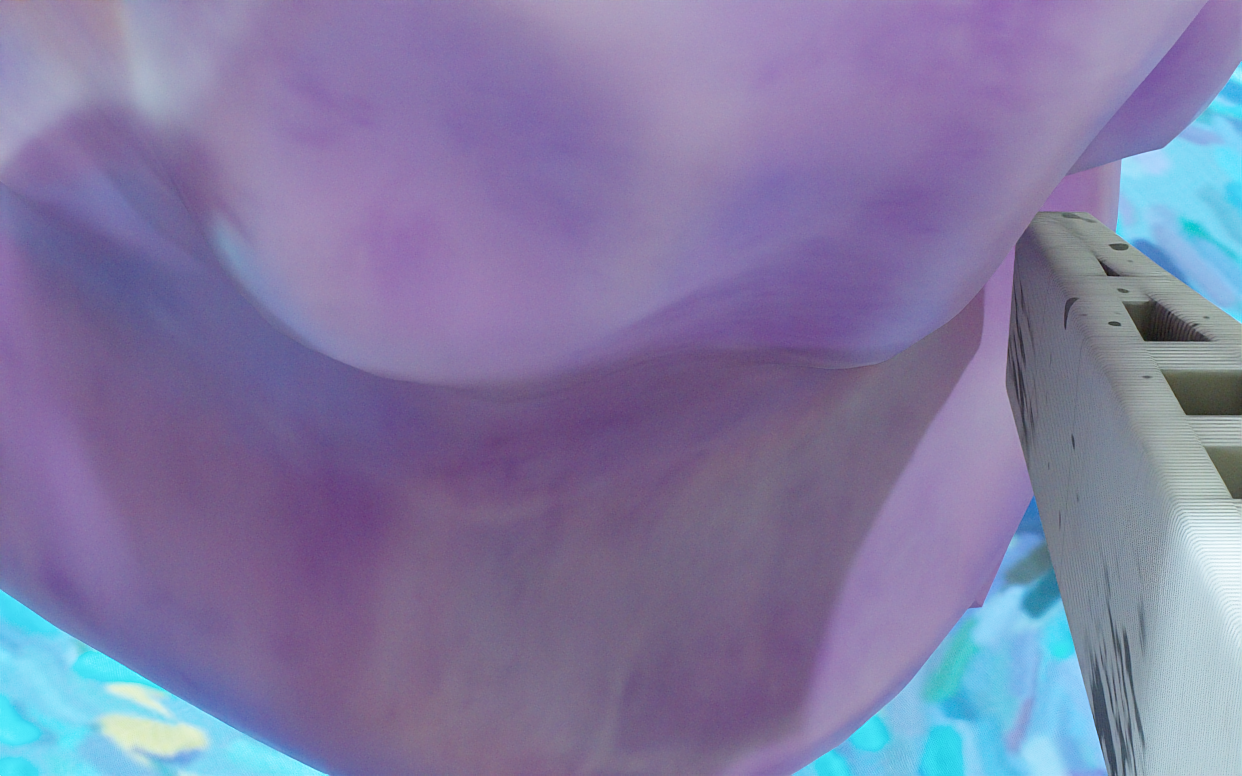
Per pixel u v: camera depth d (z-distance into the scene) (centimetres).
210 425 18.8
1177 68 15.3
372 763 19.7
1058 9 12.6
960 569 20.7
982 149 13.5
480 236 14.3
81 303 18.8
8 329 19.2
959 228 14.4
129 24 13.8
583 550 19.0
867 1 12.6
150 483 19.3
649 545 19.3
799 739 20.7
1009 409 19.9
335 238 14.2
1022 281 18.0
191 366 18.6
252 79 13.4
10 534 20.3
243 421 18.6
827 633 20.4
